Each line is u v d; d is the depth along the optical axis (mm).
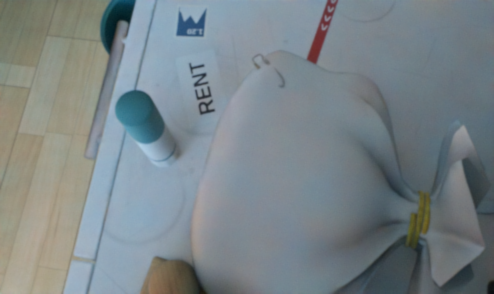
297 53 438
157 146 366
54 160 1210
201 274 314
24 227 1163
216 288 315
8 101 1266
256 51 441
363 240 313
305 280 297
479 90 418
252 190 307
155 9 460
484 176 298
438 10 443
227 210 308
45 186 1191
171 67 441
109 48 1014
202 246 309
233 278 307
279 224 303
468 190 278
